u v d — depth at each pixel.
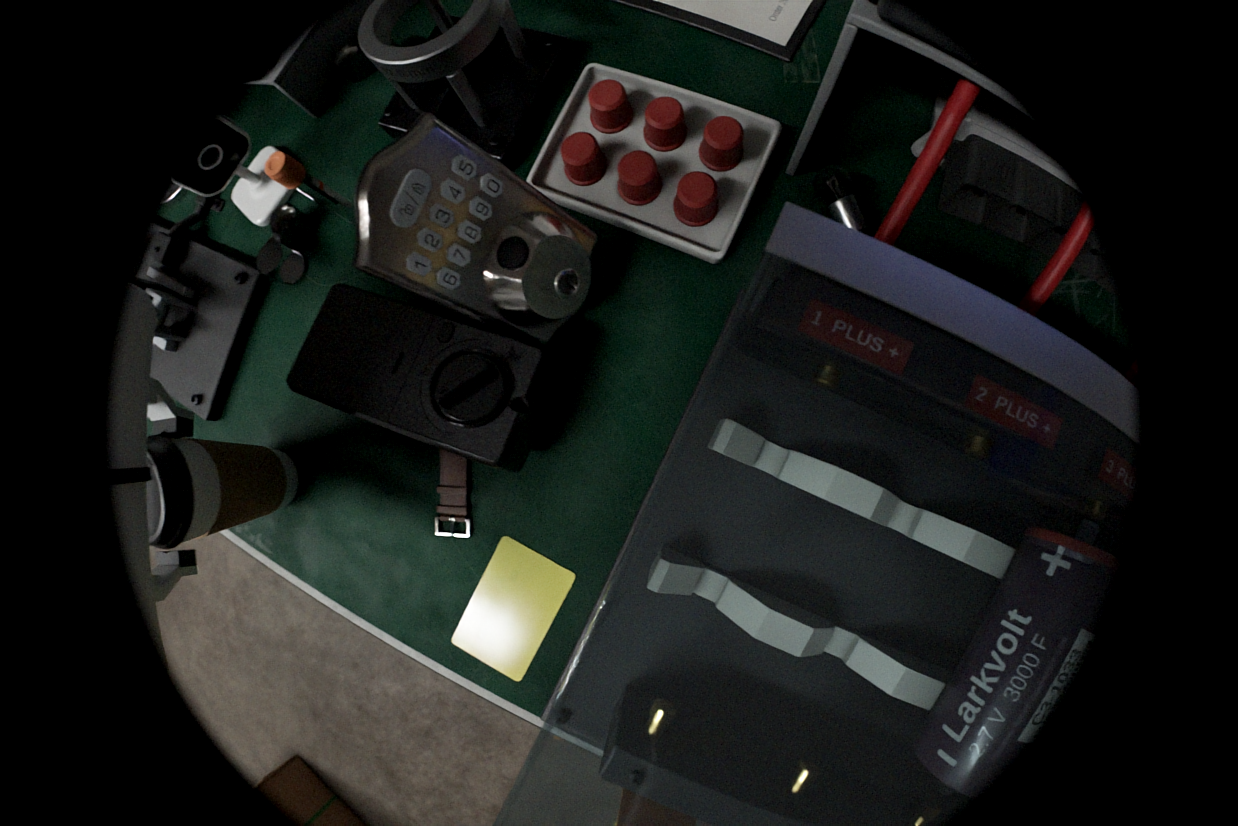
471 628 0.289
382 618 0.297
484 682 0.289
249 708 1.217
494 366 0.232
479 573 0.289
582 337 0.282
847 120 0.263
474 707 1.126
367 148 0.301
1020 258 0.250
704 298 0.273
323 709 1.181
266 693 1.207
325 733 1.181
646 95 0.274
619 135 0.276
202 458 0.225
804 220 0.153
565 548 0.283
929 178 0.184
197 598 1.238
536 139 0.286
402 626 0.295
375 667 1.159
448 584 0.291
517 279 0.218
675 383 0.275
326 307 0.245
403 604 0.295
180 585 1.249
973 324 0.146
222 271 0.302
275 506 0.283
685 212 0.260
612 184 0.276
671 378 0.275
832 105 0.264
